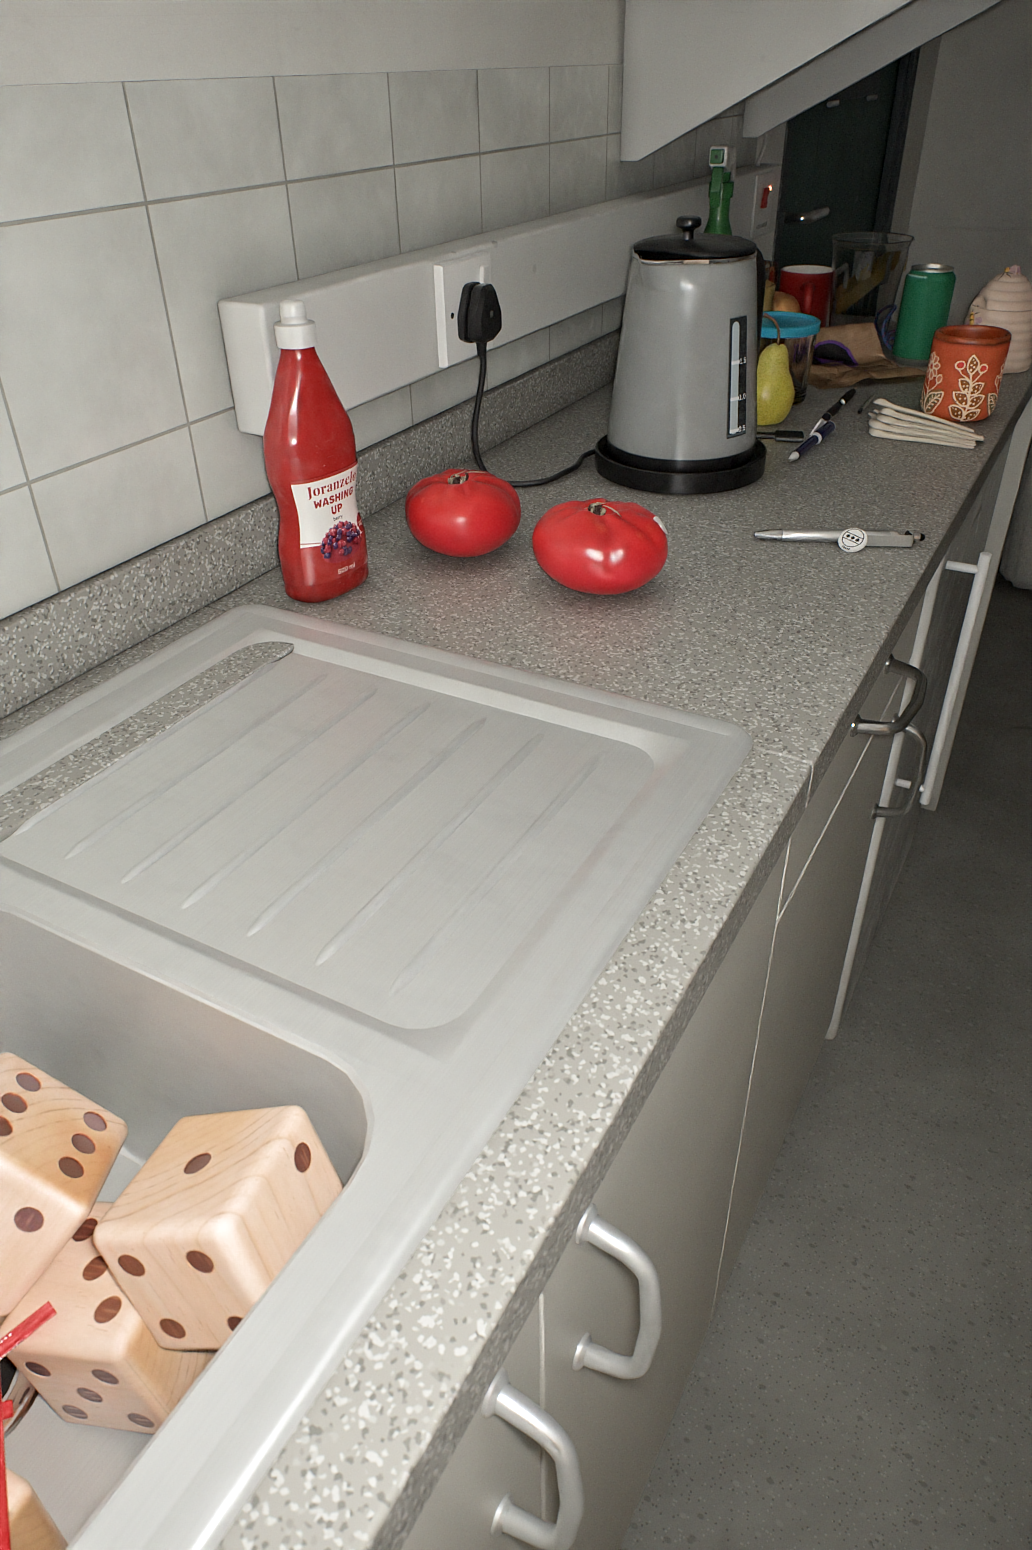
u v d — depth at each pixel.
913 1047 1.628
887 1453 1.158
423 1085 0.454
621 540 0.819
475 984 0.511
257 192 0.806
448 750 0.680
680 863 0.579
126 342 0.737
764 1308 1.293
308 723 0.715
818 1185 1.432
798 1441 1.169
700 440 1.040
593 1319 0.620
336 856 0.593
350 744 0.693
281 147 0.815
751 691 0.733
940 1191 1.422
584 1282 0.574
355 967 0.522
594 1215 0.534
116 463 0.757
